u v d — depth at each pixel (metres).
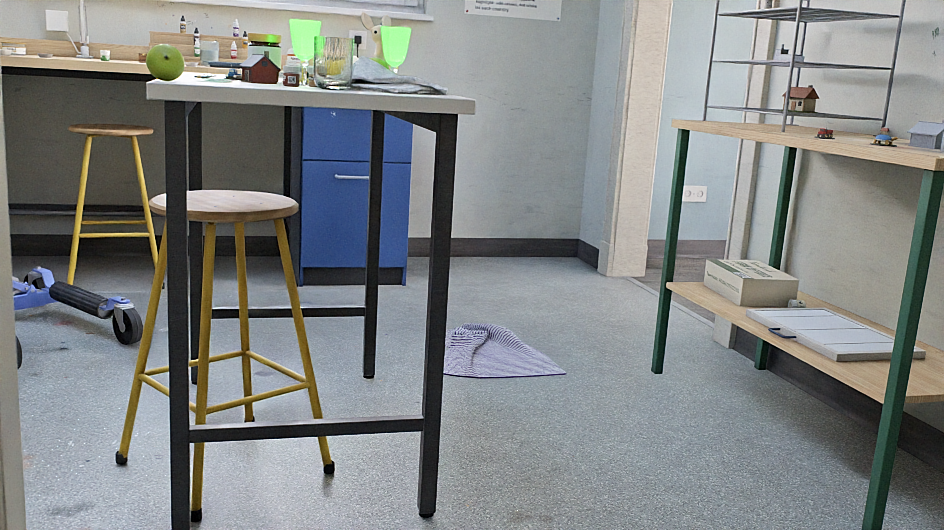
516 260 4.511
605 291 3.973
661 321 2.855
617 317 3.554
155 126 3.997
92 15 3.827
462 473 2.100
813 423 2.552
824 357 2.129
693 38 4.586
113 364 2.679
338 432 1.791
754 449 2.343
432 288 1.767
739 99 4.736
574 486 2.069
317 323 3.223
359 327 3.206
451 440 2.282
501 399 2.589
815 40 2.782
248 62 1.838
